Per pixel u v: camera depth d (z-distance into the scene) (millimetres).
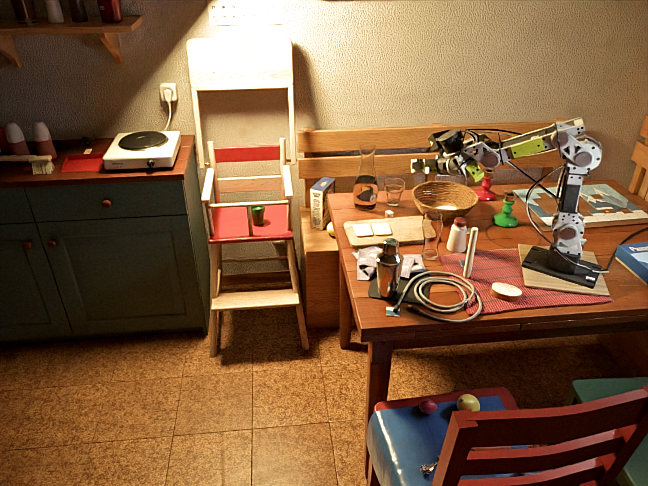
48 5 1901
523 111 2466
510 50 2308
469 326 1443
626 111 2521
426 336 1445
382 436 1470
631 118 2544
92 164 2078
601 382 1631
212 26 2130
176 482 1842
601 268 1641
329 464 1900
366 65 2277
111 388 2206
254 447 1962
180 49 2164
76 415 2088
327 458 1921
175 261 2233
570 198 1471
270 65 2163
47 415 2089
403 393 2179
